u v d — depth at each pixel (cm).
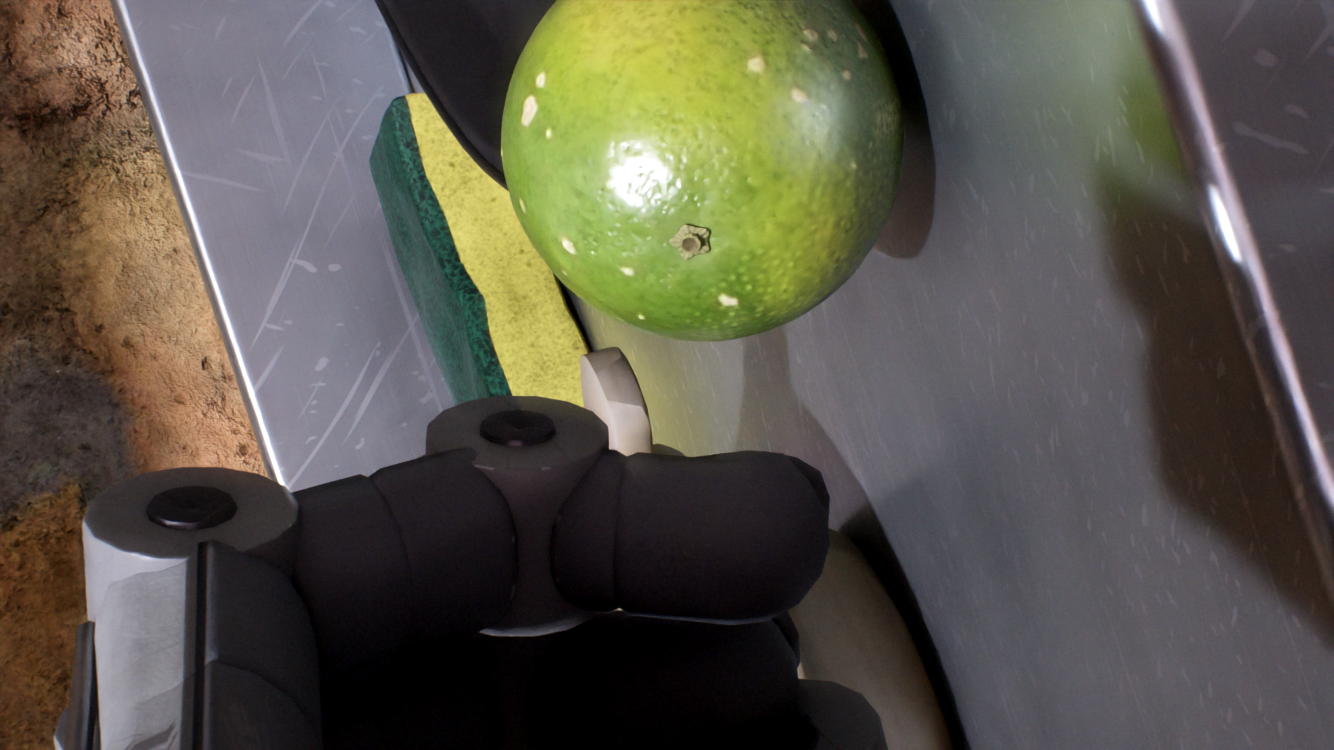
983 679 47.0
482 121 63.9
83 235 86.8
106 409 86.5
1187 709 38.4
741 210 39.0
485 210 70.7
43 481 85.9
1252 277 32.7
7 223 87.0
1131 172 34.4
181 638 21.3
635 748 25.4
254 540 22.5
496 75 64.8
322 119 82.0
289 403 81.3
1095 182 35.6
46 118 87.1
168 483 23.4
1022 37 36.4
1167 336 35.0
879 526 50.1
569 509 24.1
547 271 70.3
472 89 65.2
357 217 82.0
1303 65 32.9
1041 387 39.9
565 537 24.1
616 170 39.0
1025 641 44.2
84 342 86.8
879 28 41.6
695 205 38.9
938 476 45.8
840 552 50.8
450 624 23.9
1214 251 32.9
